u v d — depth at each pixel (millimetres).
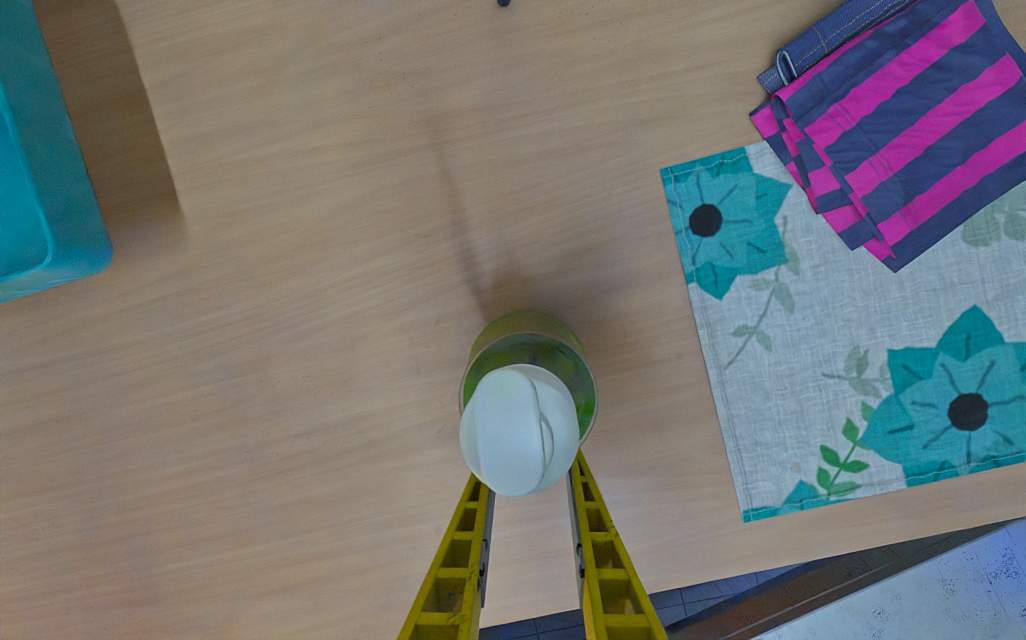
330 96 330
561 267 329
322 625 356
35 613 368
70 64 339
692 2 314
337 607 355
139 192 342
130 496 358
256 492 352
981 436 321
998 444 320
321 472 349
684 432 332
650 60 317
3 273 265
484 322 335
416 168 330
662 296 327
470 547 142
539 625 1245
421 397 341
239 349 346
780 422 327
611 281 328
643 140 321
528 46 321
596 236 327
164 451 354
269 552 355
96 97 340
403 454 344
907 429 323
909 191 299
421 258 334
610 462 336
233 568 357
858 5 289
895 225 306
